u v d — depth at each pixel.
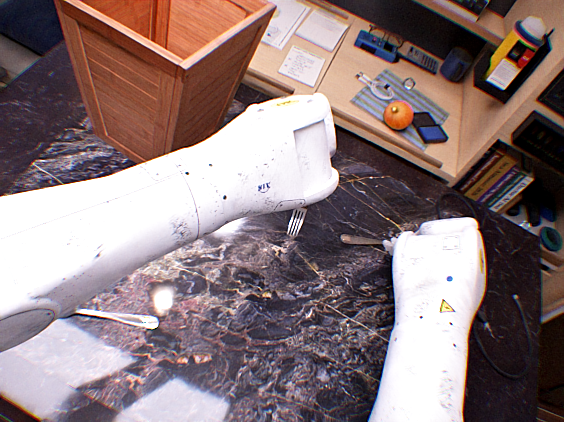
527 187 1.312
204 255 0.738
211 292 0.705
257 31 0.682
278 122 0.379
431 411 0.327
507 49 0.881
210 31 0.740
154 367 0.615
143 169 0.339
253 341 0.680
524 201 1.263
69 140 0.785
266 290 0.735
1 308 0.244
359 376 0.696
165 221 0.329
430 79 1.322
